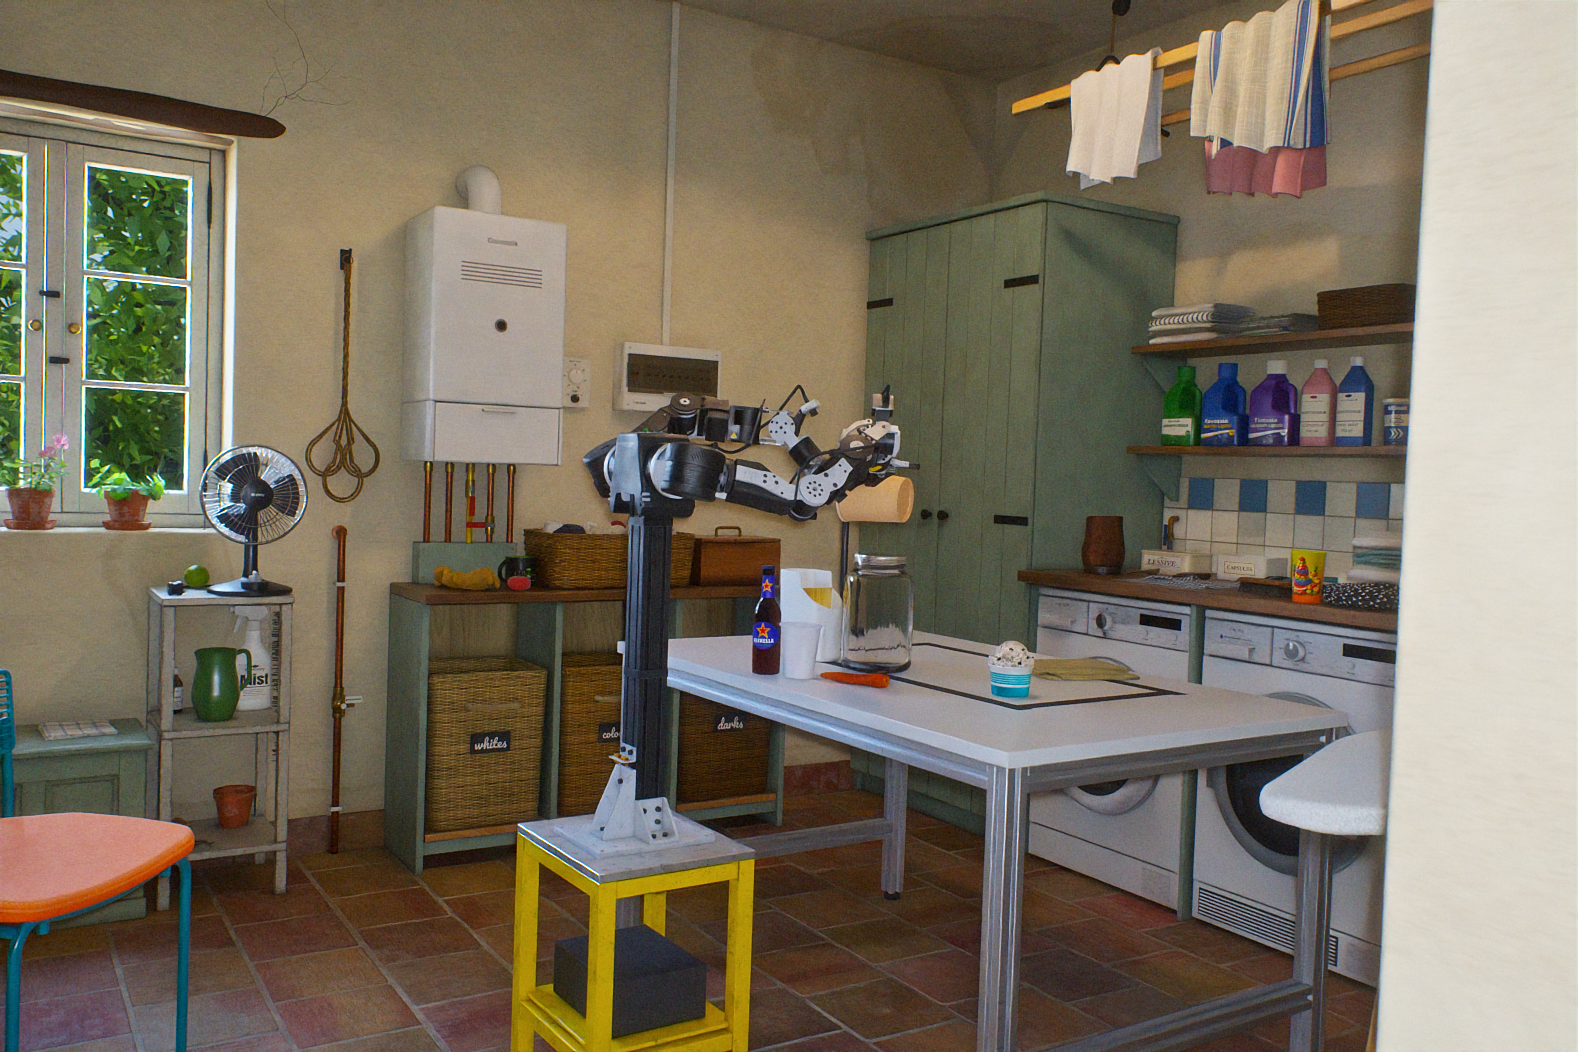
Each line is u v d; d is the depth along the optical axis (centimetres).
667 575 245.9
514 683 382.7
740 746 425.7
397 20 387.9
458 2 397.2
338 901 345.8
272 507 376.3
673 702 410.4
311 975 296.2
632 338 433.4
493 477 403.4
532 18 409.7
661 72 434.1
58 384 362.1
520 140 409.6
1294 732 243.8
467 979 296.7
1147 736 221.2
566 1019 241.7
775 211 460.1
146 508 365.5
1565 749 78.9
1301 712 250.7
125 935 317.1
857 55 475.0
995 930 206.7
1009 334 414.2
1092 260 414.2
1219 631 345.8
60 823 243.2
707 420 271.2
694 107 441.2
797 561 472.6
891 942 329.7
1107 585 371.6
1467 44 84.5
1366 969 309.6
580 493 426.4
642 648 243.7
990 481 421.2
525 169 411.0
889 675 278.0
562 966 250.5
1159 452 409.1
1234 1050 274.2
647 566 243.4
